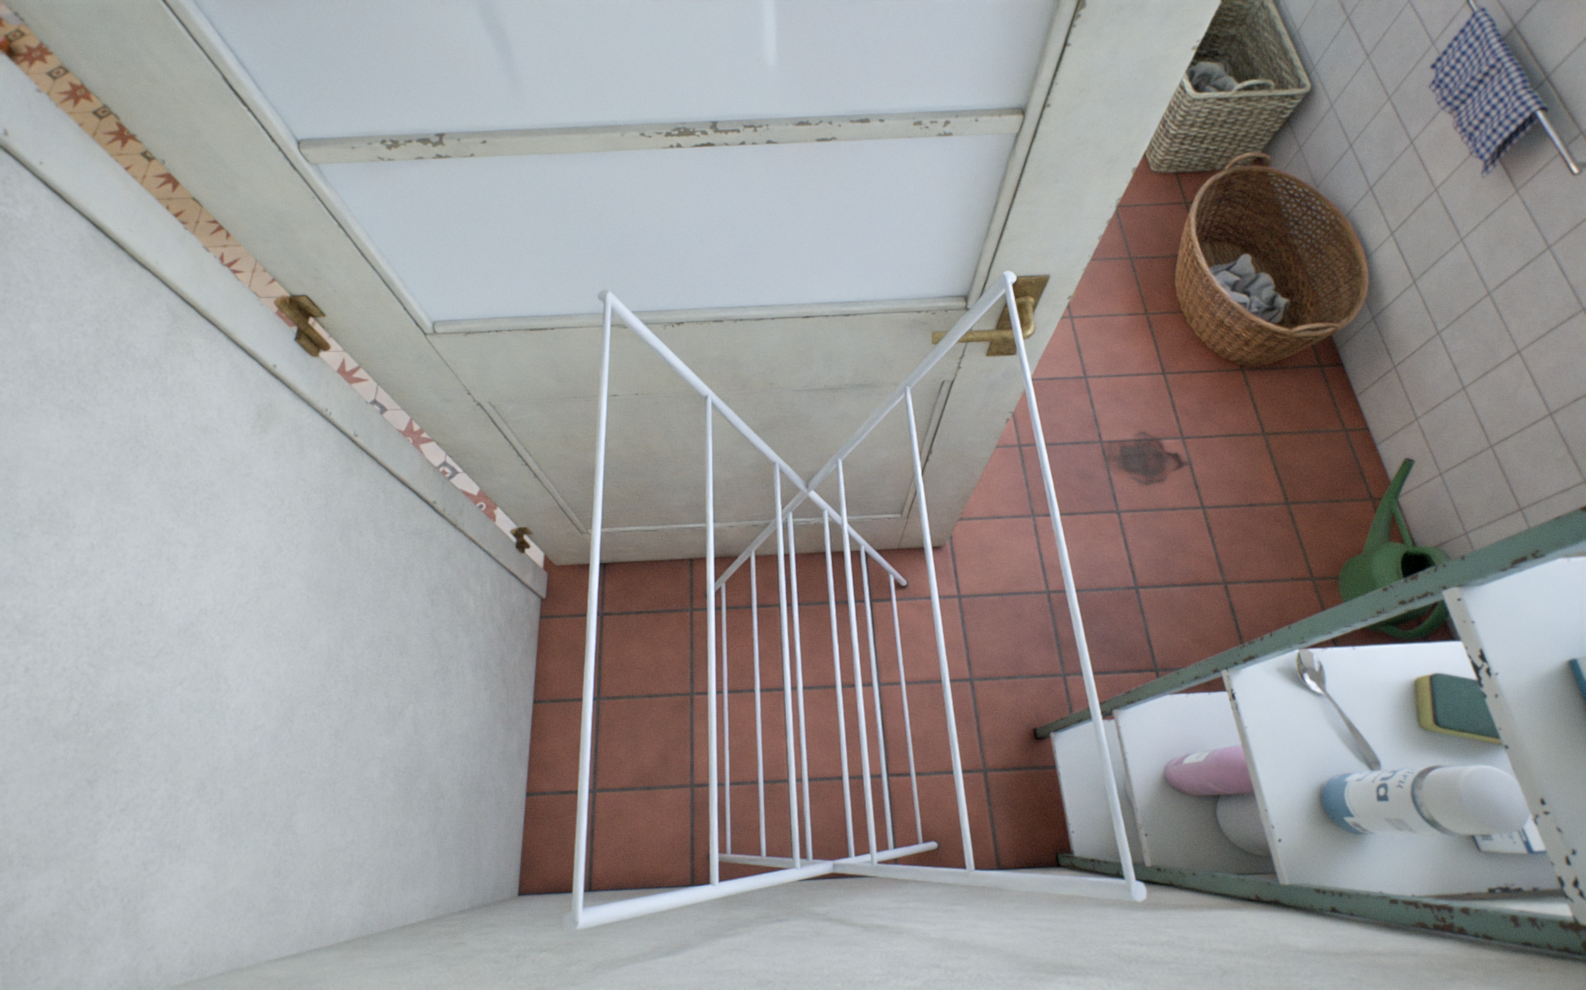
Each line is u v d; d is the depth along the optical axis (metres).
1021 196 0.847
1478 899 0.865
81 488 0.684
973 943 0.750
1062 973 0.594
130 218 0.737
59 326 0.672
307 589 0.994
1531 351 1.614
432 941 0.977
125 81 0.670
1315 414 2.093
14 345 0.632
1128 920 0.846
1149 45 0.686
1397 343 1.962
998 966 0.633
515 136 0.750
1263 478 2.019
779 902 1.230
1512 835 0.832
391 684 1.186
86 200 0.691
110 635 0.705
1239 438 2.067
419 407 1.197
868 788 1.017
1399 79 1.909
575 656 1.851
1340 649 0.969
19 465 0.630
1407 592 0.671
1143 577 1.915
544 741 1.774
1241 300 2.145
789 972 0.654
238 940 0.840
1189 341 2.191
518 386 1.156
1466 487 1.787
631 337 1.055
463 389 1.155
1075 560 1.935
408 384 1.135
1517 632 0.607
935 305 1.025
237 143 0.734
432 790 1.298
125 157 2.518
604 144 0.761
